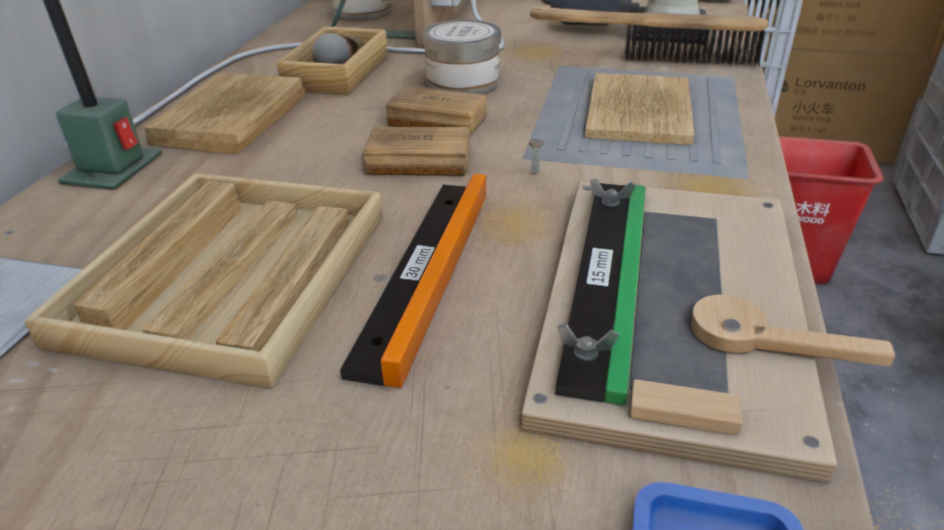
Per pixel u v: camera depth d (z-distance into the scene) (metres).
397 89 0.971
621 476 0.441
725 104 0.891
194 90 0.987
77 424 0.488
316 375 0.521
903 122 2.346
